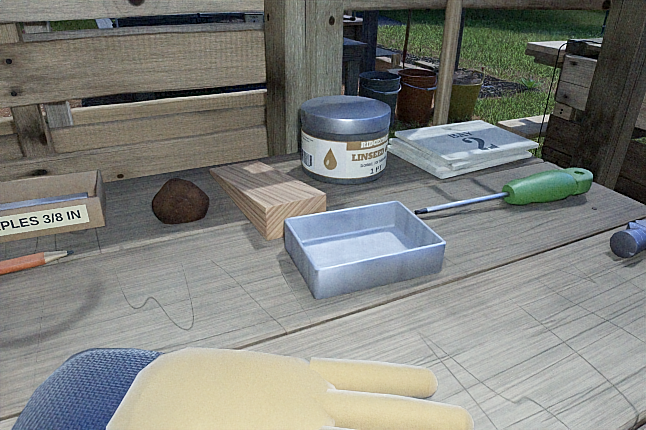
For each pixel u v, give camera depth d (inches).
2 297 13.17
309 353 11.63
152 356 10.58
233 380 9.61
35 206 15.69
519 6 35.19
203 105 39.45
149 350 11.55
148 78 27.55
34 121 26.66
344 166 20.04
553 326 12.64
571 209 18.92
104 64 26.02
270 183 18.29
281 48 25.61
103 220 16.82
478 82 142.71
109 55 25.86
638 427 10.22
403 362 11.42
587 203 19.45
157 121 33.55
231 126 36.39
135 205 18.43
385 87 130.97
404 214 16.37
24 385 10.42
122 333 12.06
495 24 409.63
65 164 28.24
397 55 198.29
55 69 25.03
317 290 13.28
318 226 15.98
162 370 9.88
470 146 22.50
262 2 26.77
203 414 8.82
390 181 20.98
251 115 36.61
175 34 26.86
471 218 18.05
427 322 12.73
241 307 13.11
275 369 9.93
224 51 28.64
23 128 26.60
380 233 16.66
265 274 14.53
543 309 13.28
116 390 9.60
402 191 20.34
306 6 24.49
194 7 25.28
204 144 31.66
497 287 14.18
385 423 9.08
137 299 13.30
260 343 11.89
